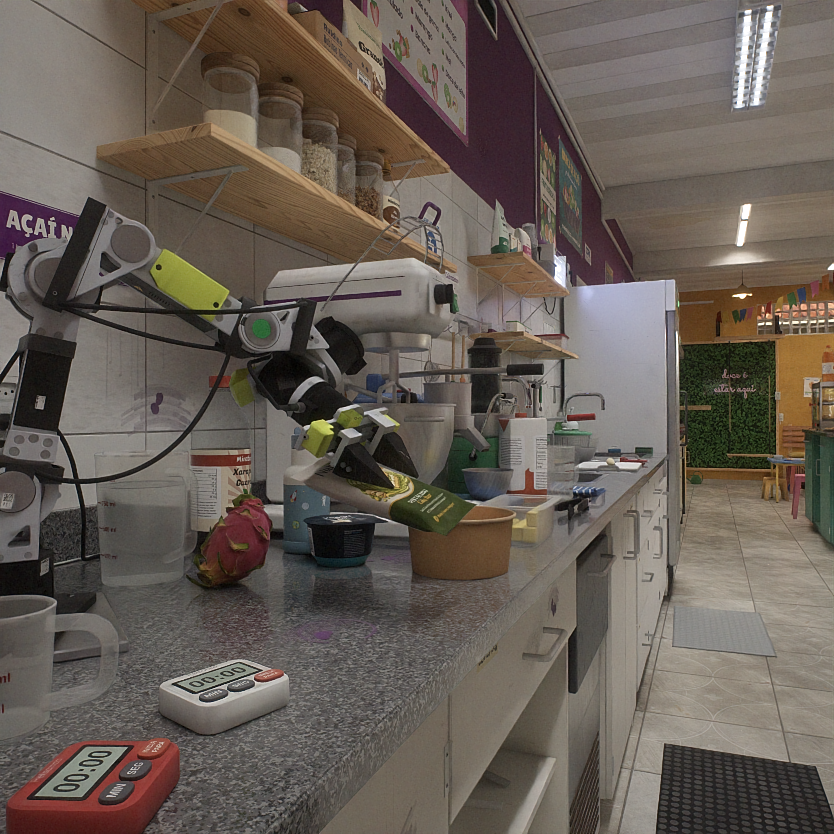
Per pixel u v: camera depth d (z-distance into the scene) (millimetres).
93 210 658
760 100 4349
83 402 1047
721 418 11036
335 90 1452
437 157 1862
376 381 1571
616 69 4046
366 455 732
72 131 1030
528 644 998
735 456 10960
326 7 1729
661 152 5340
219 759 420
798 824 1865
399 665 578
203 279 720
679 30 3632
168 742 395
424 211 1190
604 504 1607
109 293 1093
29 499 628
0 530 617
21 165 952
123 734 453
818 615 3826
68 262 643
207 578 844
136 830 337
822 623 3678
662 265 8522
